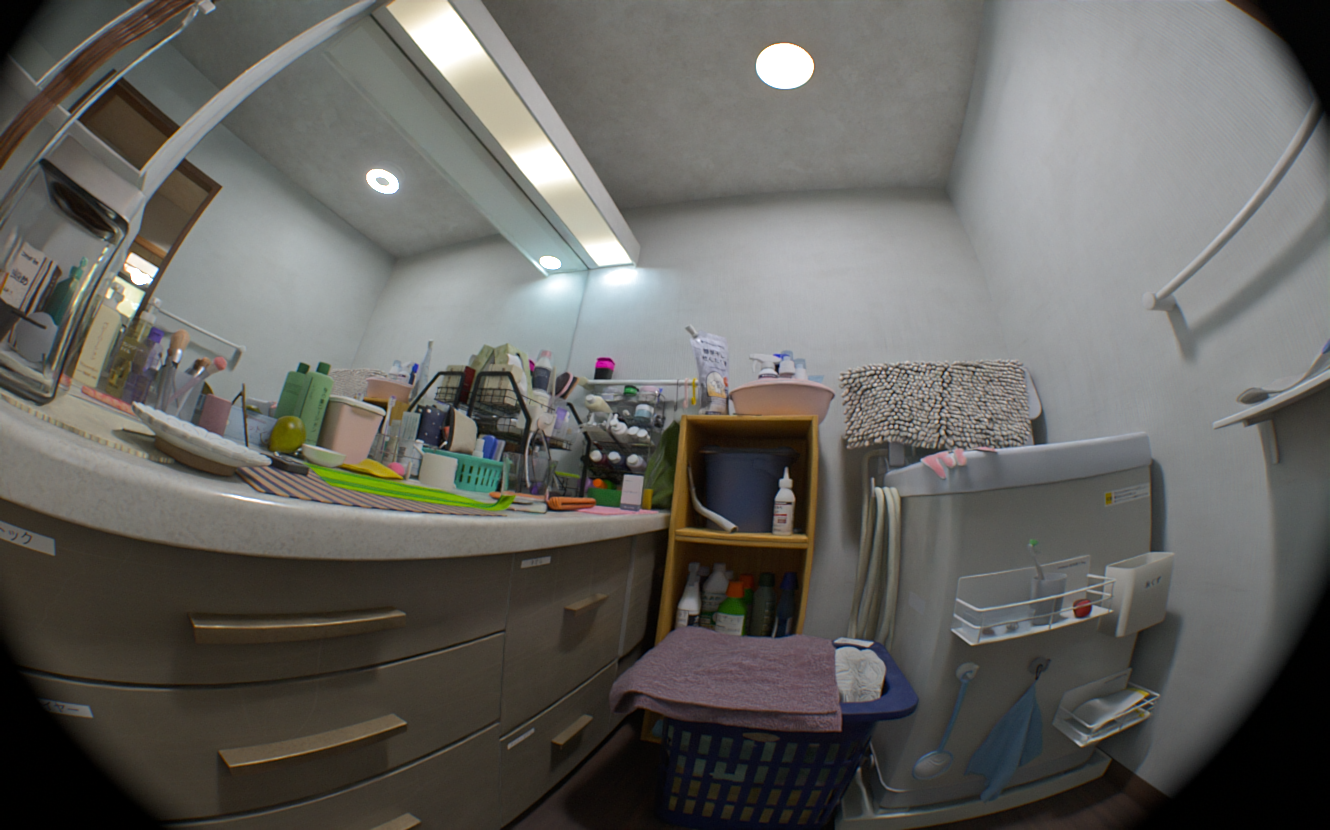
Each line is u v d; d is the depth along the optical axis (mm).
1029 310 952
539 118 1022
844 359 1324
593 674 619
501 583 425
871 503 880
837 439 1216
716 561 1144
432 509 350
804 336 1409
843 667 473
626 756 570
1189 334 298
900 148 1336
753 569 1098
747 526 946
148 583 79
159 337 287
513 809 264
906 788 251
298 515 191
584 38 1050
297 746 99
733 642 697
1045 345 868
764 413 1049
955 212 1412
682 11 924
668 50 1089
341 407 615
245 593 147
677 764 415
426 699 257
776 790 328
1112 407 547
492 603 401
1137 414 453
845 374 1151
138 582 72
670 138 1514
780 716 366
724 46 1048
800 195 1704
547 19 964
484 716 320
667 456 1281
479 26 705
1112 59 263
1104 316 580
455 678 307
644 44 1070
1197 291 266
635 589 819
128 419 159
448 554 320
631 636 777
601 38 1050
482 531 371
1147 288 414
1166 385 366
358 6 465
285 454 493
